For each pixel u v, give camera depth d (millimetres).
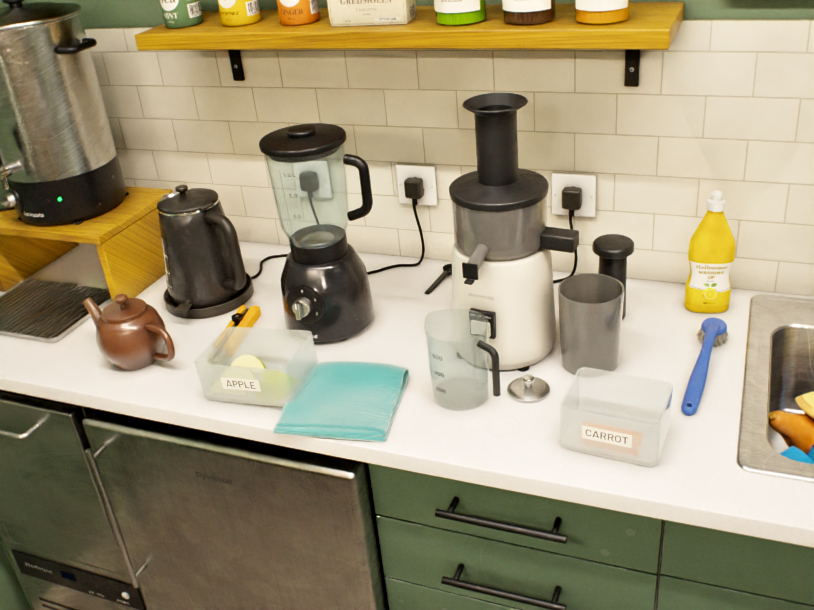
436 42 1343
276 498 1398
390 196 1753
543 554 1288
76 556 1802
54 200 1672
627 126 1498
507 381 1376
